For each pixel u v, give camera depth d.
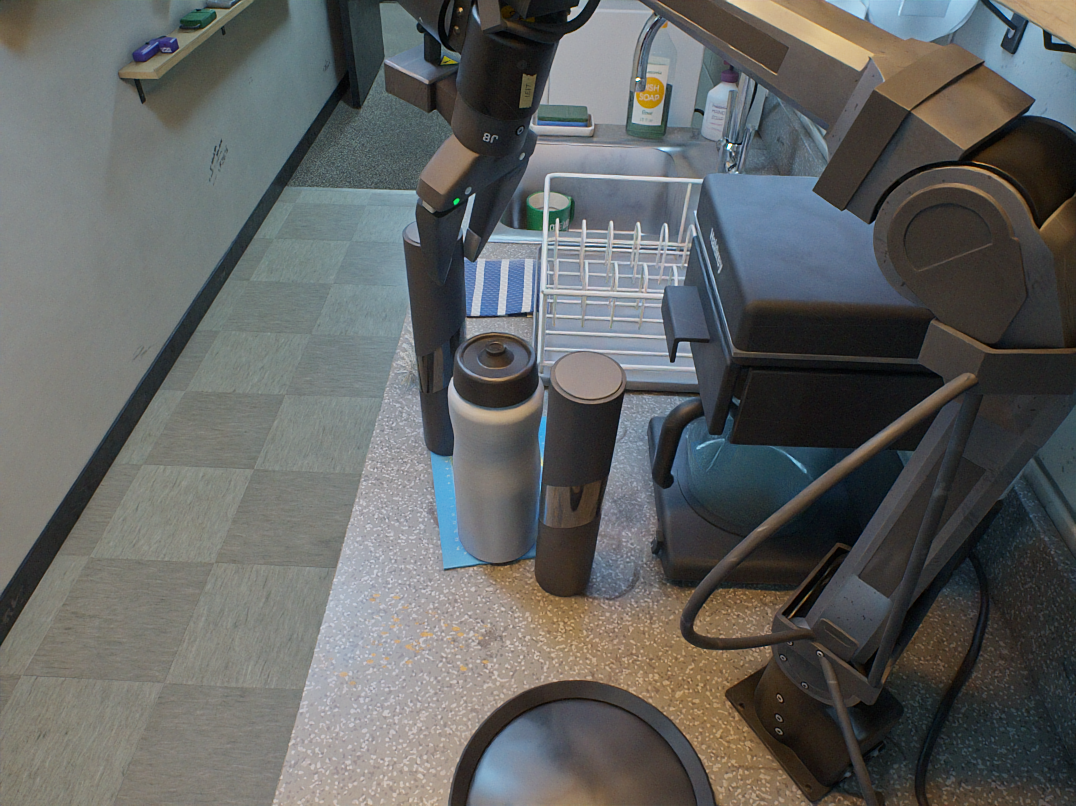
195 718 1.451
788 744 0.531
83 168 1.786
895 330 0.447
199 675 1.519
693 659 0.589
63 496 1.762
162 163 2.159
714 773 0.523
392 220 2.977
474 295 0.954
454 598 0.625
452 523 0.682
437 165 0.483
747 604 0.628
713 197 0.545
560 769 0.507
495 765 0.508
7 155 1.527
